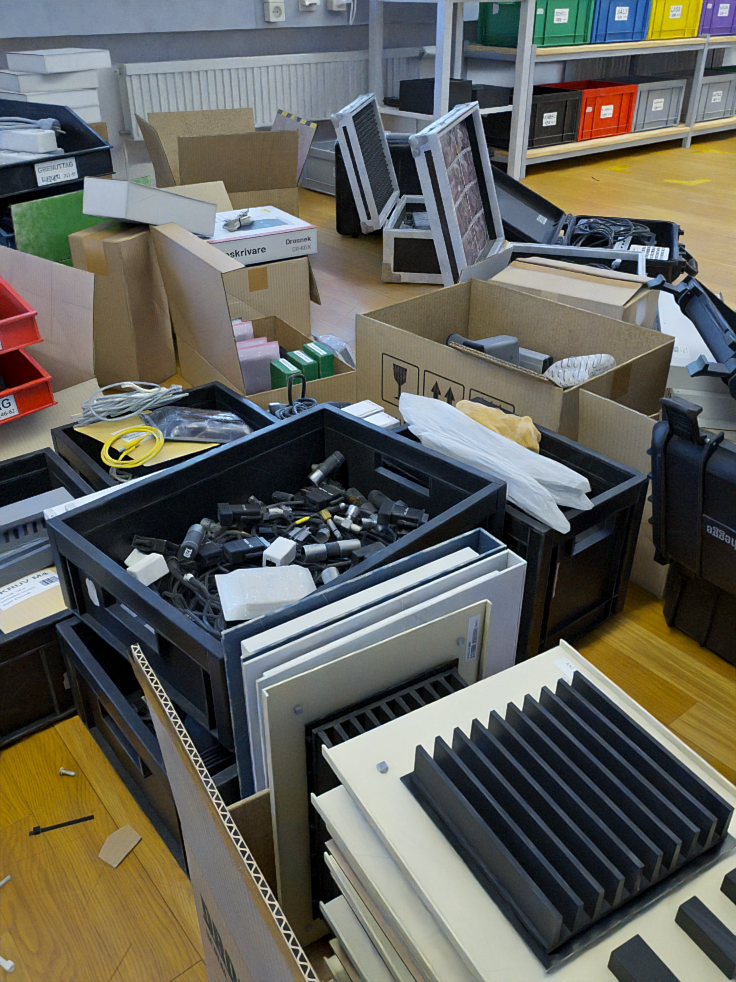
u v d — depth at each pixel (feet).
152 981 2.386
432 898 1.400
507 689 1.813
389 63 11.670
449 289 5.134
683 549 3.227
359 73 11.435
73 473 3.903
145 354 5.698
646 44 12.544
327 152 10.816
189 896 2.607
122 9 9.178
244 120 9.153
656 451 3.046
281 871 2.177
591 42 12.091
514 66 13.554
